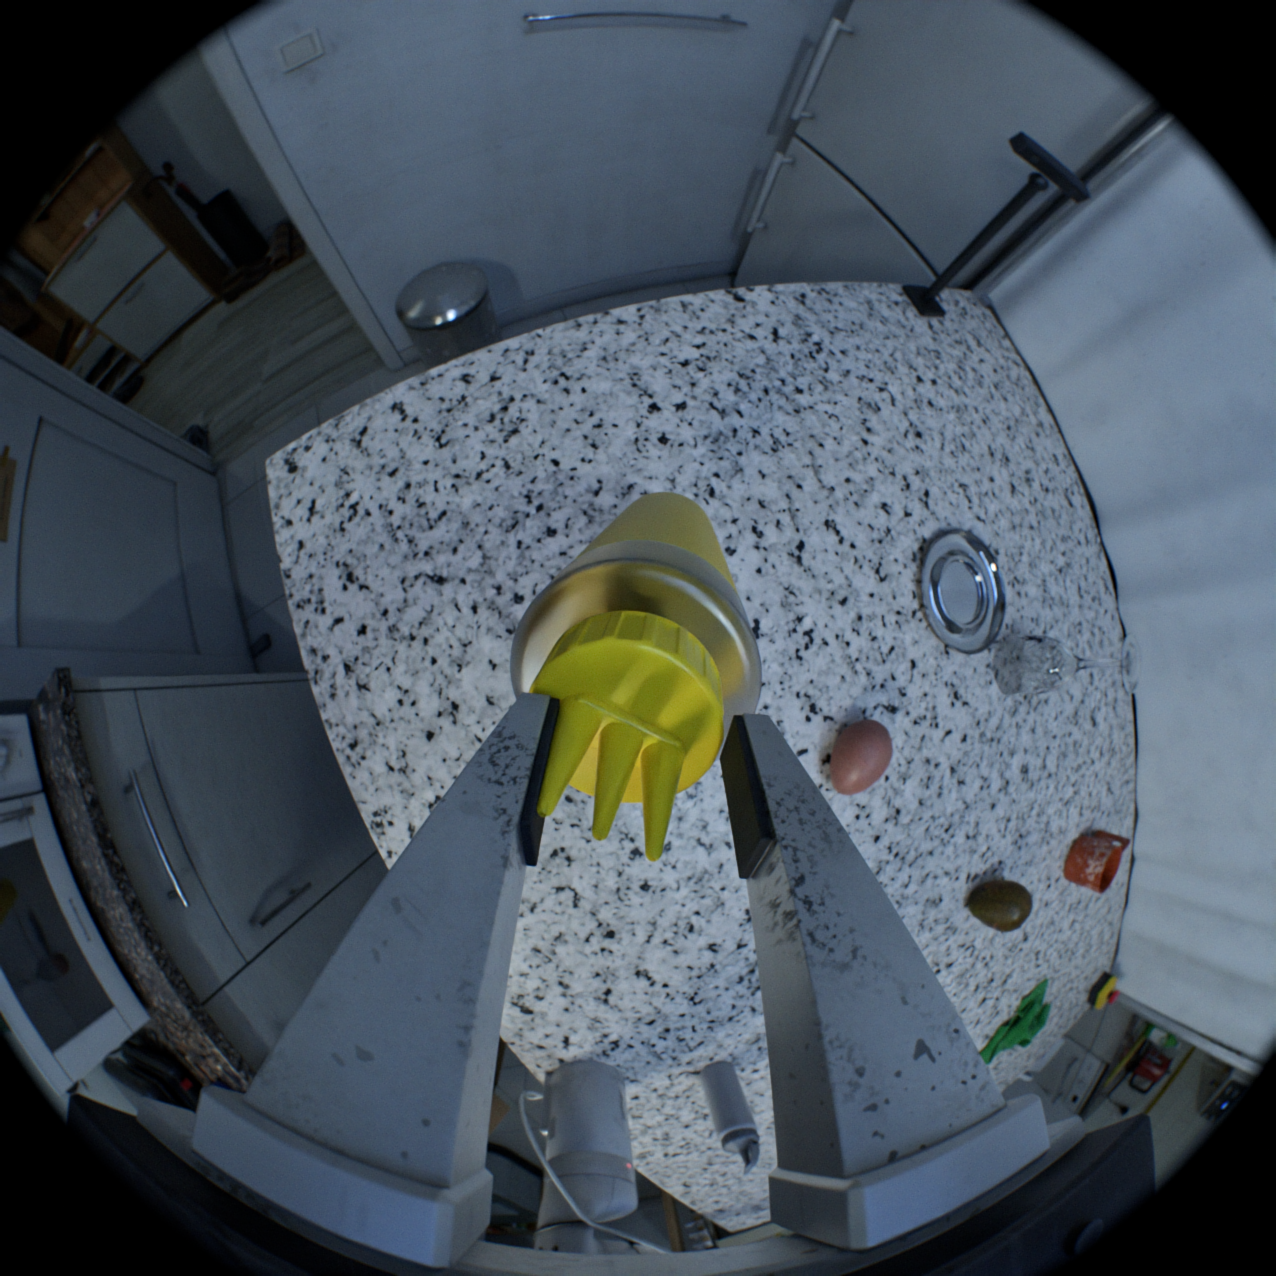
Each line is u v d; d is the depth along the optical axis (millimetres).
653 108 522
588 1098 319
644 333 419
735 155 716
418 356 1137
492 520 397
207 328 1044
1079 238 242
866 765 366
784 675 420
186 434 934
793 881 59
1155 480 351
